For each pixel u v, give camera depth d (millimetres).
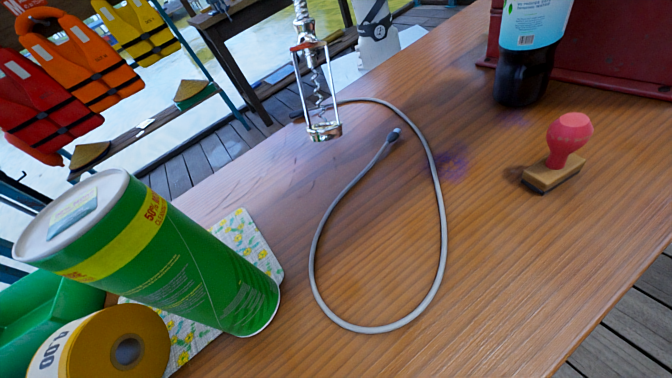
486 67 425
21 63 1612
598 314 188
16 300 362
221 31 1828
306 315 254
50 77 1716
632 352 765
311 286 266
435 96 418
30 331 282
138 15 1781
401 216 293
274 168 429
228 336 266
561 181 254
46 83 1712
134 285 156
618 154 260
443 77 445
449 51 495
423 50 531
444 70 458
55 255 125
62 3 1657
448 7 2825
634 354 761
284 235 329
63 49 1694
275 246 322
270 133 2285
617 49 297
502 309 208
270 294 256
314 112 508
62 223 140
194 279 181
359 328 227
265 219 359
